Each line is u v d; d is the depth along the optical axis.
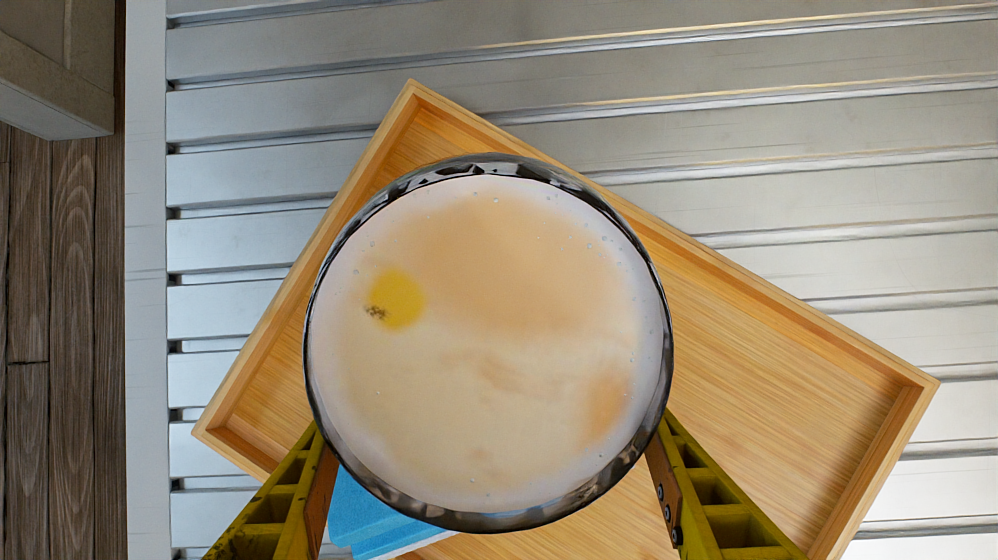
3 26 1.072
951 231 0.468
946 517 0.441
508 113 0.493
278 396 0.476
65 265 1.299
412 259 0.171
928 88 0.478
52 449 1.268
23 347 1.291
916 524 0.453
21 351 1.291
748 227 0.468
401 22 0.502
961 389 0.447
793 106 0.473
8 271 1.308
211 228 0.500
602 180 0.492
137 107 0.517
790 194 0.468
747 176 0.471
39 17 1.151
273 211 0.498
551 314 0.174
